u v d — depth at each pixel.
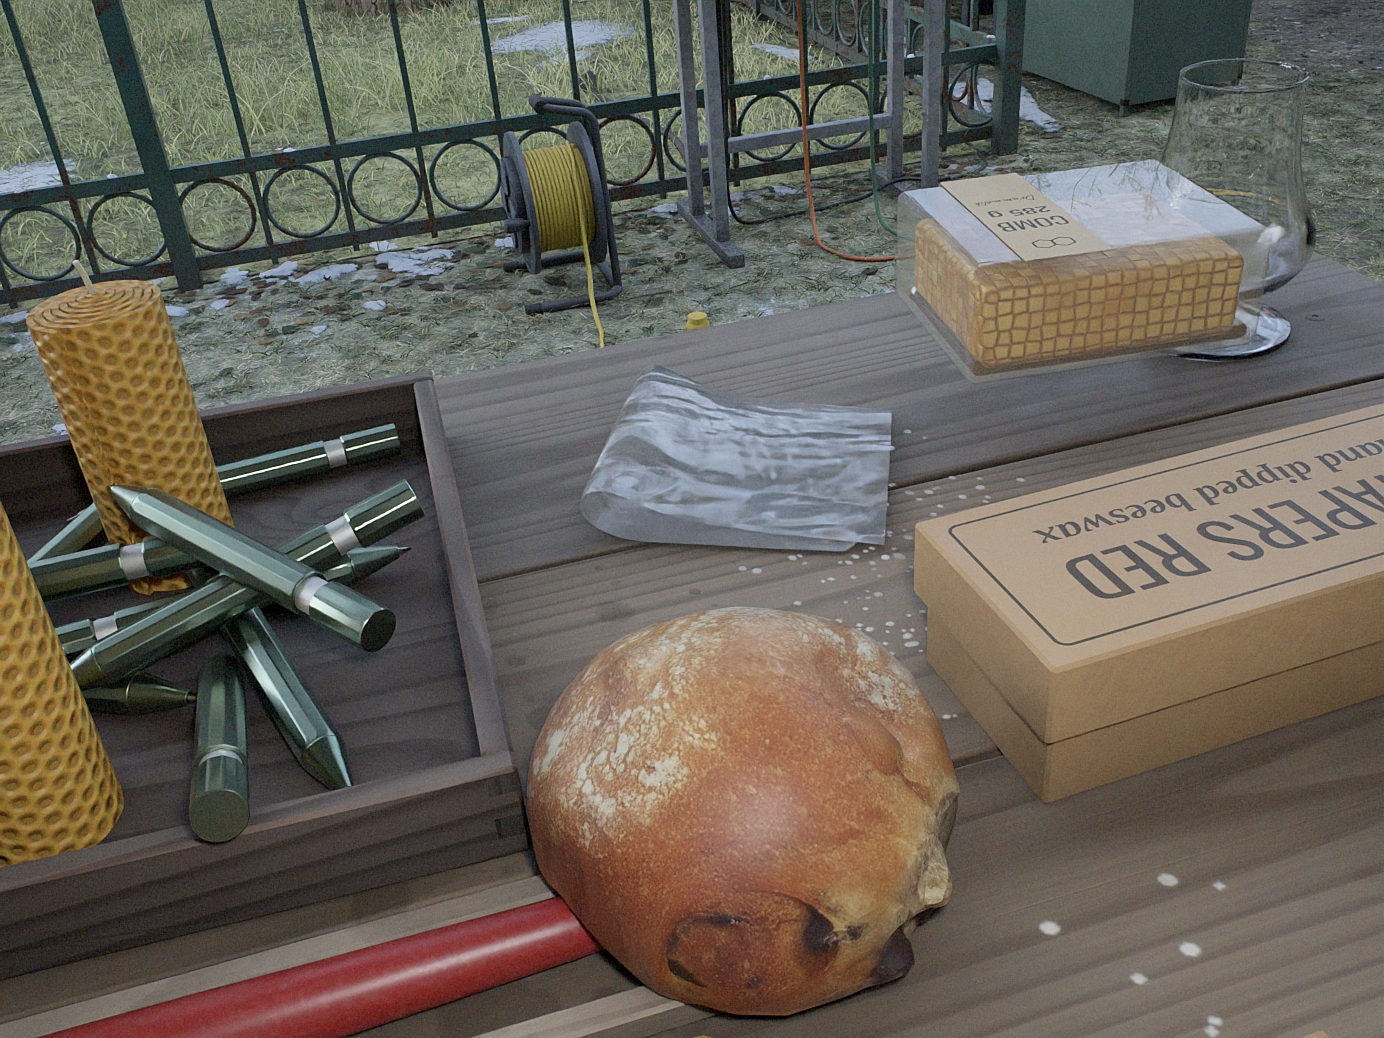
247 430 0.500
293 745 0.355
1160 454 0.478
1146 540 0.348
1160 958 0.293
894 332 0.584
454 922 0.306
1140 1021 0.280
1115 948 0.296
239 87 4.525
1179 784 0.338
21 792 0.320
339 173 2.918
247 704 0.385
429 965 0.288
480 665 0.353
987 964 0.295
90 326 0.389
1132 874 0.314
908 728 0.297
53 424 2.400
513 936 0.294
